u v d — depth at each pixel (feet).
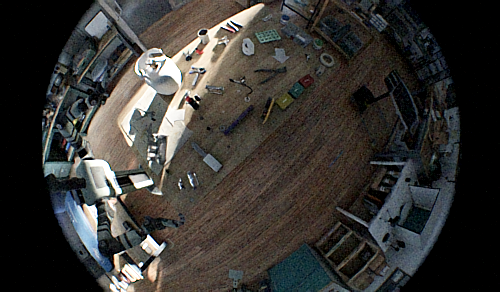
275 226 5.482
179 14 6.213
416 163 4.500
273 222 5.496
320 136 5.863
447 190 1.939
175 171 2.794
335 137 5.889
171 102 2.909
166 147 2.690
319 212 5.592
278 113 2.972
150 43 5.981
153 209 5.314
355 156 5.861
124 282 2.323
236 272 5.179
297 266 4.248
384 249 3.081
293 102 3.005
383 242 3.065
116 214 4.423
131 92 5.711
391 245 3.074
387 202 3.268
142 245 4.140
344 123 5.965
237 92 2.977
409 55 5.943
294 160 5.738
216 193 5.517
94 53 3.200
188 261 5.145
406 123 3.633
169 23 6.133
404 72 6.643
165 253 5.116
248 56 3.062
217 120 2.913
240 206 5.509
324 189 5.684
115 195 2.678
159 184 2.752
